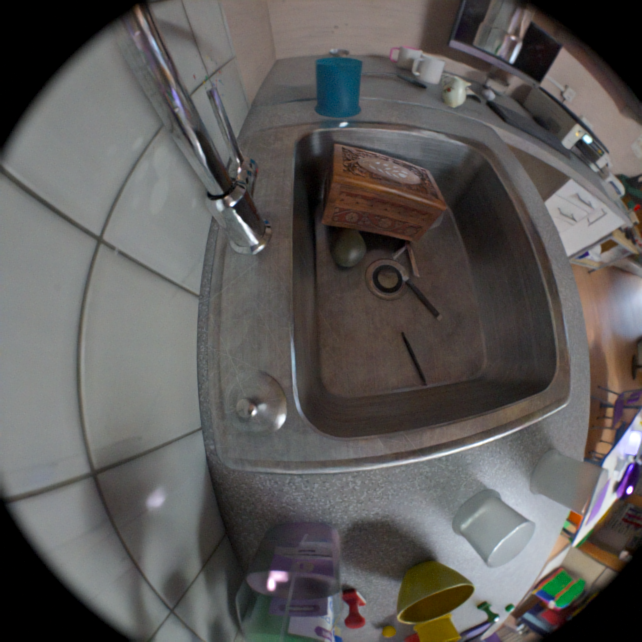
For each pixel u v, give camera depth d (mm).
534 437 185
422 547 161
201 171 113
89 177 54
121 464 77
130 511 64
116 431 83
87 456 53
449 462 185
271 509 174
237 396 188
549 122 340
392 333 382
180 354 173
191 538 106
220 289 215
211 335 204
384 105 298
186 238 183
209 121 175
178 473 131
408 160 336
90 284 75
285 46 350
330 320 385
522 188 262
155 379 134
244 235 194
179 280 176
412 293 396
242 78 218
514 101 417
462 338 381
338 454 186
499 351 336
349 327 383
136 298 119
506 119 315
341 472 181
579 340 209
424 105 309
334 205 315
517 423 187
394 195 288
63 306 55
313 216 425
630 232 538
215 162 113
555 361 207
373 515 174
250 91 288
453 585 90
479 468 181
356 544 165
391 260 407
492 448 186
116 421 85
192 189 180
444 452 183
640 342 1044
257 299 213
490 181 288
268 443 187
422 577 120
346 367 370
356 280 399
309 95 306
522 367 272
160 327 148
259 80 319
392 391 362
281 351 204
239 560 153
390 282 396
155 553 60
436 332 383
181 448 146
